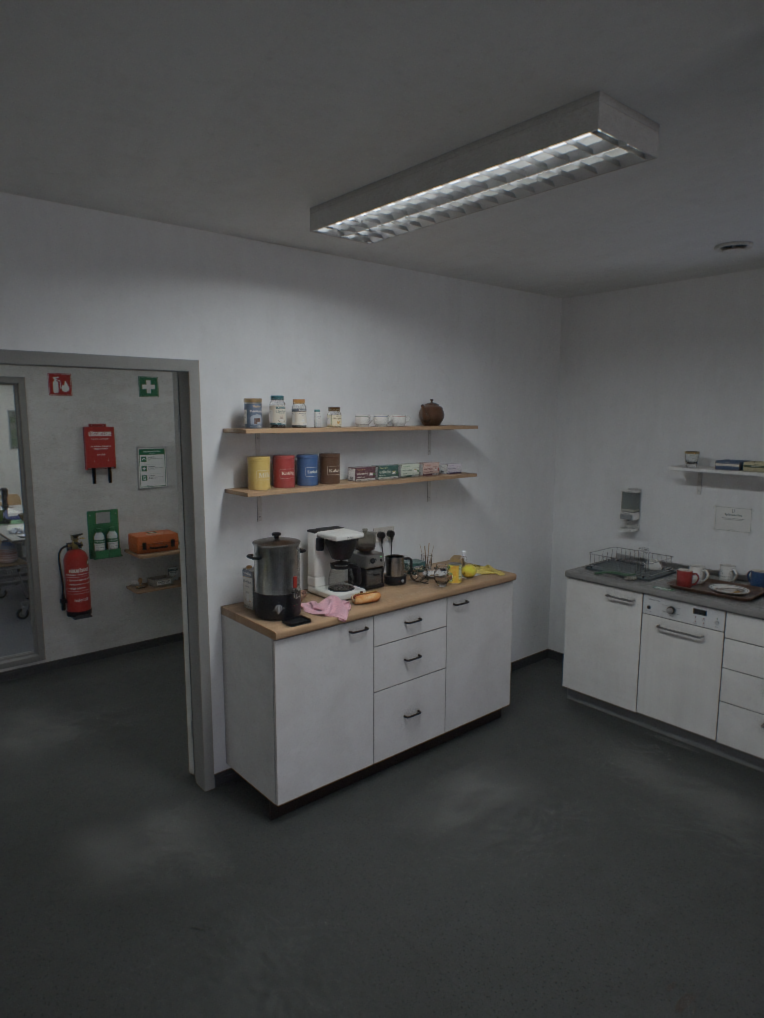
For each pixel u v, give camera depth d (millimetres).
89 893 2534
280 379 3243
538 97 1678
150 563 5112
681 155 2054
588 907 2467
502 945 2291
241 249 3035
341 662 3069
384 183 2255
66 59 1502
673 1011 2039
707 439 3960
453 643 3561
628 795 3191
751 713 3355
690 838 2869
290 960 2226
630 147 1804
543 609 4896
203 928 2364
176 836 2876
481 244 3145
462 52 1470
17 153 2048
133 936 2327
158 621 5207
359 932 2347
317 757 3040
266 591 2927
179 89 1640
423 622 3392
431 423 3726
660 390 4150
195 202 2523
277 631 2807
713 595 3526
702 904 2484
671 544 4188
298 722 2947
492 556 4446
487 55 1482
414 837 2872
